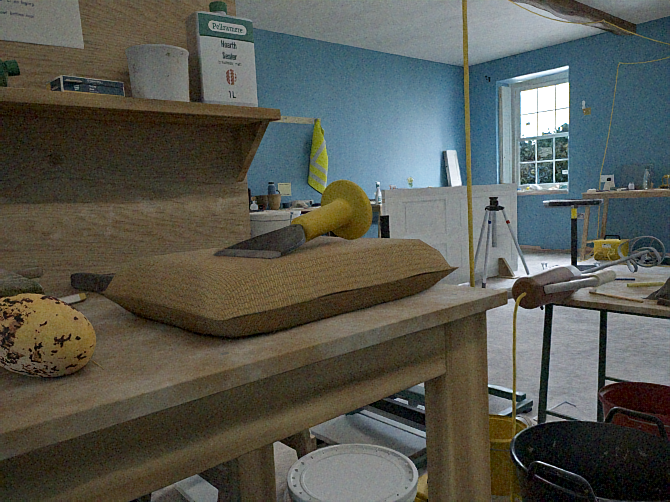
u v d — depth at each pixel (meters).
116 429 0.413
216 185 1.105
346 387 0.566
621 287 1.745
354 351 0.571
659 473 1.396
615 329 3.489
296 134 6.248
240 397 0.482
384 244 0.696
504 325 3.719
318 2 5.141
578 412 2.266
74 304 0.780
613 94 6.730
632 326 3.541
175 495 1.783
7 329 0.417
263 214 1.453
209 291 0.524
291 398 0.520
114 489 0.414
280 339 0.531
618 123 6.722
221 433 0.472
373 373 0.591
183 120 0.992
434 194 4.941
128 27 0.977
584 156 7.065
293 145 6.228
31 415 0.370
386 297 0.673
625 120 6.660
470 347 0.706
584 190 7.110
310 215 0.699
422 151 7.695
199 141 1.076
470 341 0.706
